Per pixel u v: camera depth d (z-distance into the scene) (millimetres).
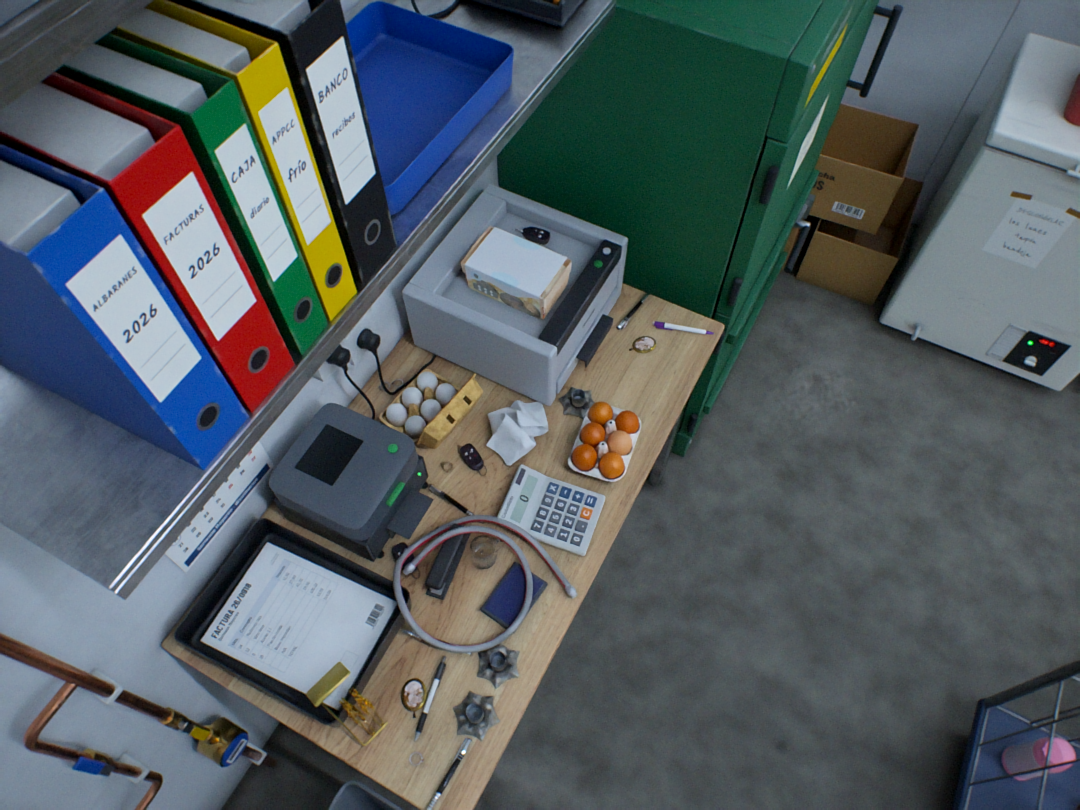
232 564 1404
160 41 658
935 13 2353
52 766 1244
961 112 2543
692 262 1733
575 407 1625
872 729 2011
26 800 1221
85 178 567
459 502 1515
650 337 1720
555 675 2074
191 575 1373
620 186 1661
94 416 822
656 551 2258
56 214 563
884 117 2545
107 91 622
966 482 2382
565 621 1396
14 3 448
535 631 1386
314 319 857
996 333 2444
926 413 2510
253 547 1446
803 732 2005
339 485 1354
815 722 2018
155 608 1318
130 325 624
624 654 2104
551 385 1557
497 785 1935
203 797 1785
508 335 1490
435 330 1601
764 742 1992
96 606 1180
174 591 1347
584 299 1538
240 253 705
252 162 672
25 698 1124
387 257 941
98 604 1182
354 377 1608
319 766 1954
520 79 1120
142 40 646
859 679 2075
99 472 788
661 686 2062
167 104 599
